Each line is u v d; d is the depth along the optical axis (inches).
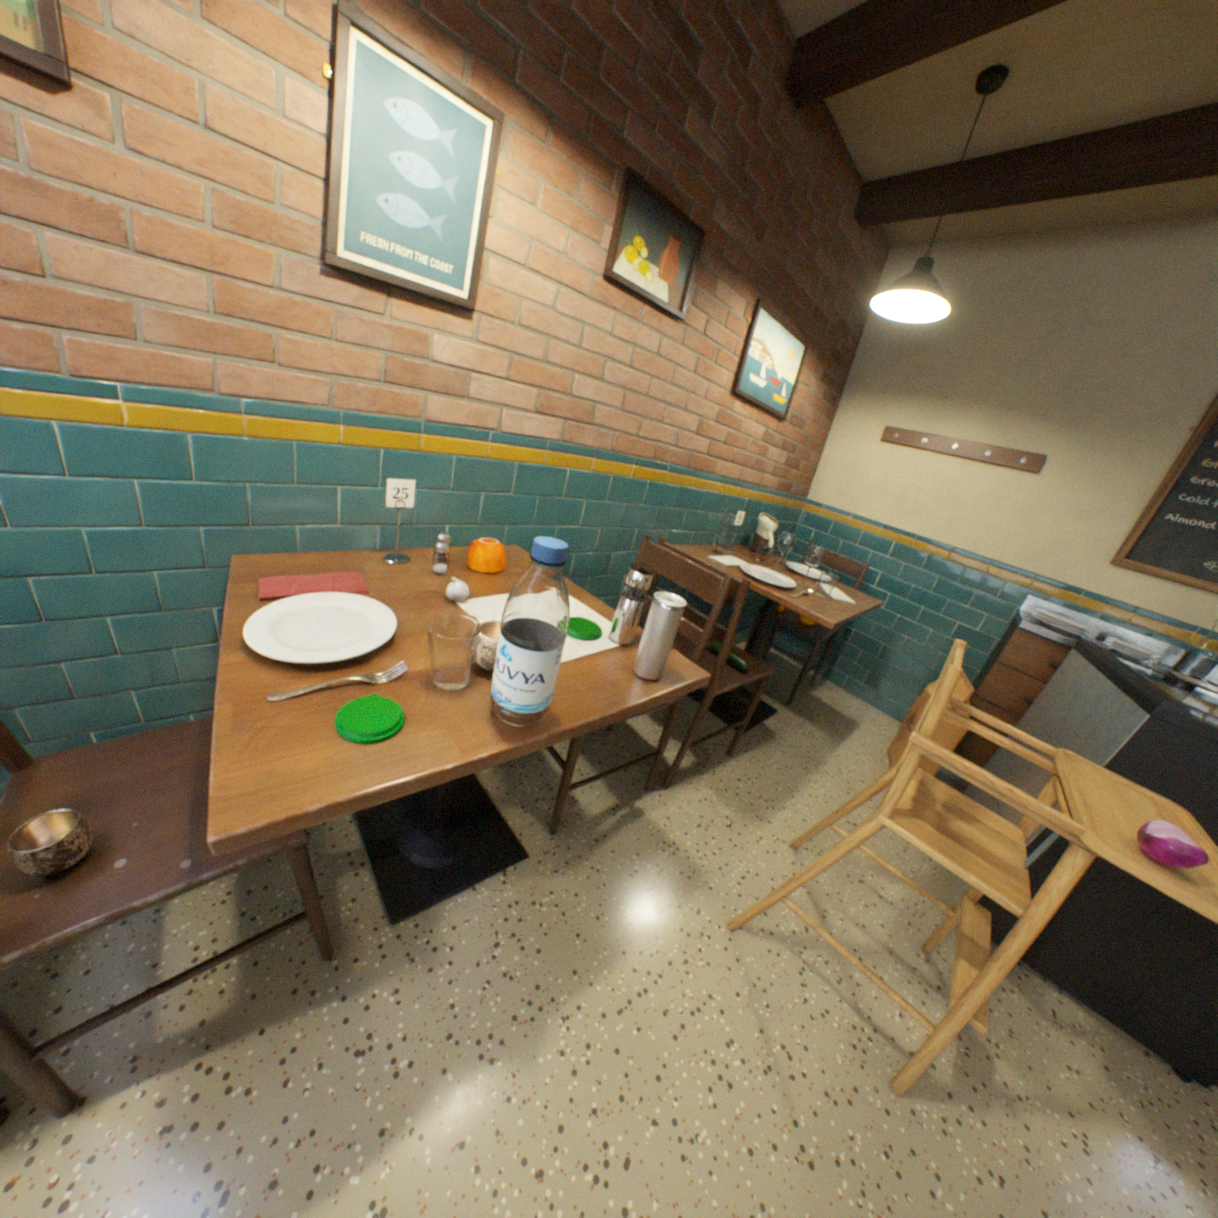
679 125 40.23
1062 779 26.66
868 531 92.68
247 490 32.13
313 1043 25.02
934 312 52.69
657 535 70.61
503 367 41.86
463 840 43.13
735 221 51.09
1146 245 52.10
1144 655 51.24
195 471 29.07
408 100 26.28
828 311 74.56
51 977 23.58
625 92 35.24
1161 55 33.35
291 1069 23.45
